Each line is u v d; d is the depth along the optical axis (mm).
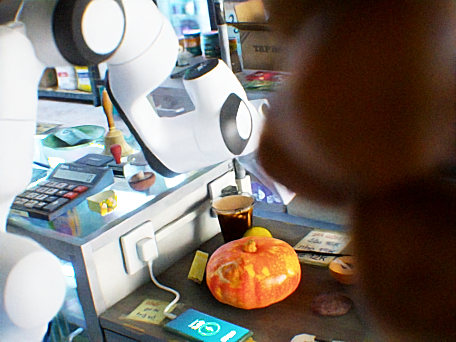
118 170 1706
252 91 2833
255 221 1800
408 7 203
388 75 199
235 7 3088
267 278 1395
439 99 205
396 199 234
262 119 291
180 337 1384
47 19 910
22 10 936
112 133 1840
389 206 234
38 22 918
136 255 1539
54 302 883
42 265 872
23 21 933
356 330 1333
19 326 870
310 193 282
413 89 200
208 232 1745
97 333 1512
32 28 925
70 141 1950
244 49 3120
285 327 1372
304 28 266
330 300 1395
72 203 1580
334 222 2962
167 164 1286
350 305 1400
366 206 239
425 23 204
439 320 223
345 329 1341
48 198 1594
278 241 1482
